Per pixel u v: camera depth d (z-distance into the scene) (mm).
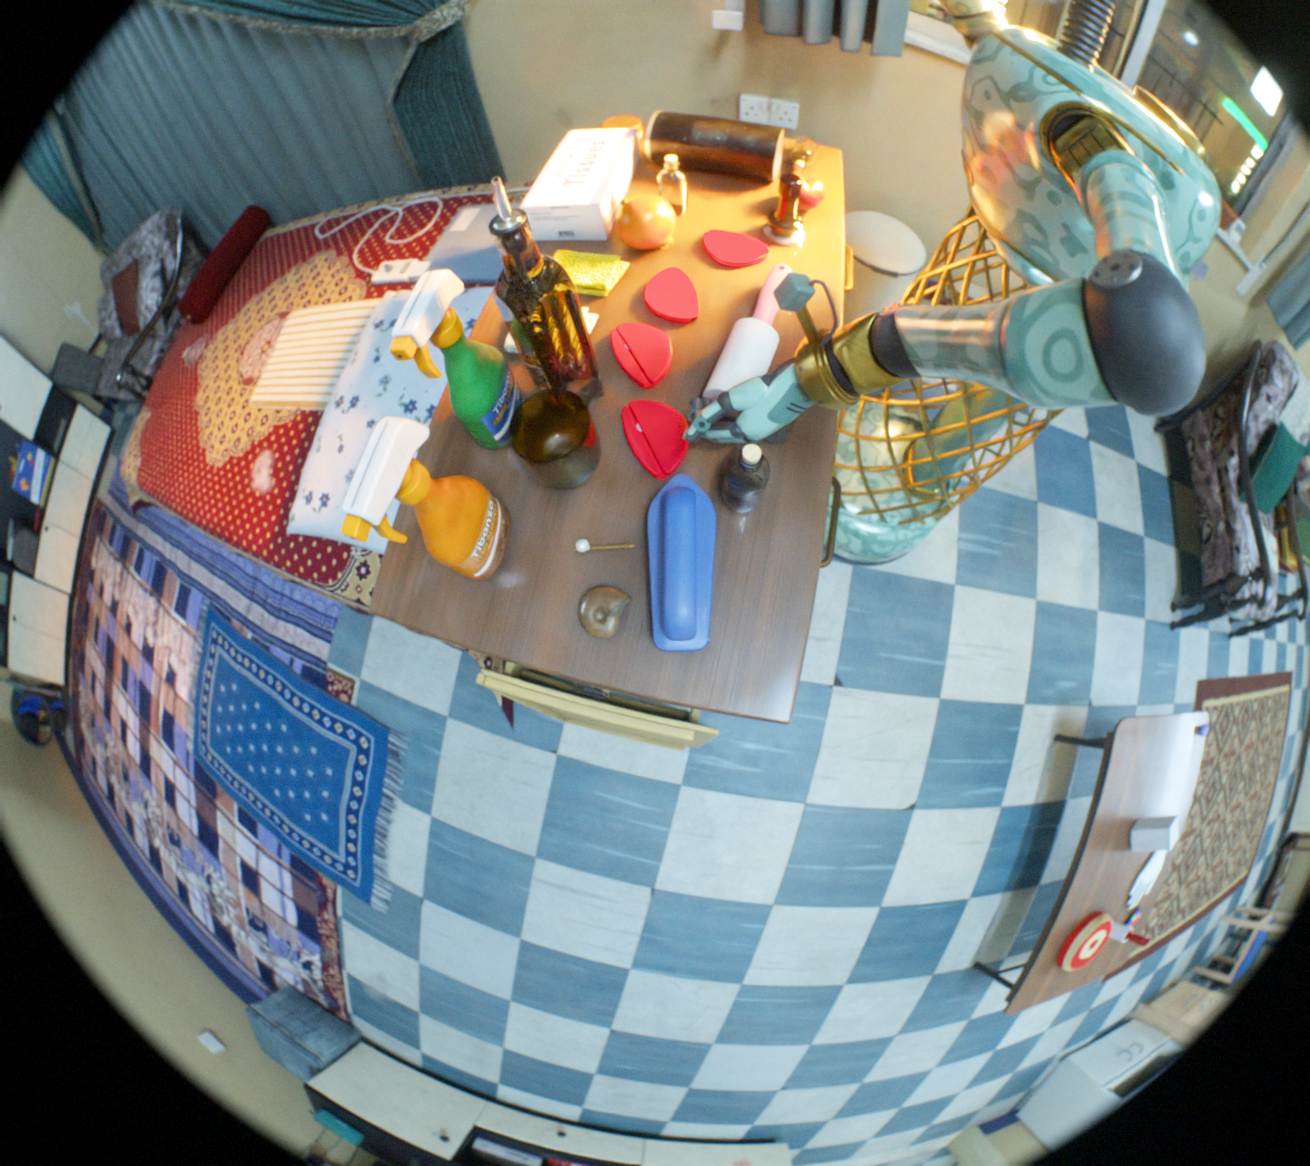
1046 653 1138
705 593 462
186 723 1123
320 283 1139
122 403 1738
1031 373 185
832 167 704
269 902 910
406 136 1043
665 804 1093
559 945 958
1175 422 1172
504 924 978
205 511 930
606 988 904
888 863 1000
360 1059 548
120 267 1110
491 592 506
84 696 1098
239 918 846
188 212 1174
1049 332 166
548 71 941
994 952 825
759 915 979
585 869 1040
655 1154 450
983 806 1021
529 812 1091
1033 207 329
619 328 583
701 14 724
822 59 787
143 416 1089
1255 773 724
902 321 301
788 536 511
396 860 1031
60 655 1057
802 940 941
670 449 532
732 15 629
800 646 478
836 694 1157
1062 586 1193
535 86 995
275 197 1262
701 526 481
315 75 736
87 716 1058
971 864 964
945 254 640
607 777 1119
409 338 343
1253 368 640
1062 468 1307
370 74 815
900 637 1190
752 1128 590
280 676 1194
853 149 1043
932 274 613
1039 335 172
